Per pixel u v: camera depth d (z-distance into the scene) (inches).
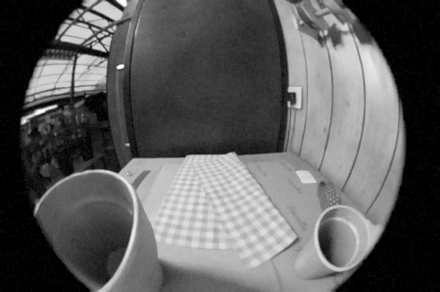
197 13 11.82
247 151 20.11
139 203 2.62
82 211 2.85
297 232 5.37
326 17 3.59
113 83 40.64
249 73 16.02
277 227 5.91
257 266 3.86
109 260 2.69
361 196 4.49
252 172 13.06
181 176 12.47
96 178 3.61
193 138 18.78
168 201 8.97
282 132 20.89
